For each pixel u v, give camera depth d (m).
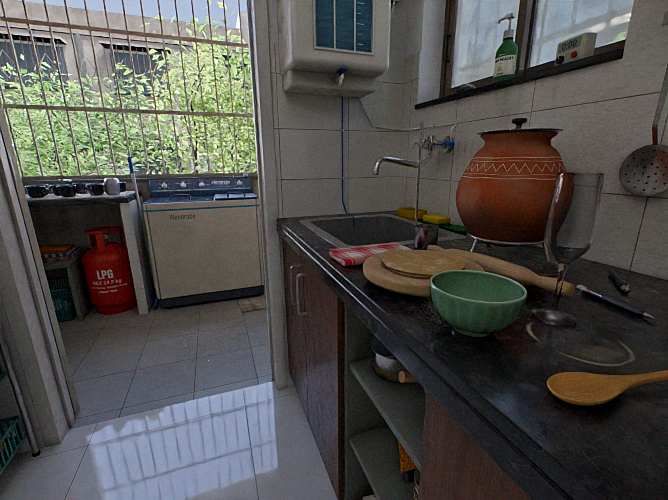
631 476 0.249
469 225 0.784
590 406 0.319
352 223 1.378
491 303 0.391
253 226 2.491
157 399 1.520
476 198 0.731
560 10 0.931
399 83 1.423
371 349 0.859
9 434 1.225
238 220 2.441
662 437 0.283
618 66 0.689
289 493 1.086
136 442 1.288
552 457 0.266
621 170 0.678
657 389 0.342
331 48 1.069
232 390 1.576
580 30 0.887
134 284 2.300
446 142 1.123
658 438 0.282
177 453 1.238
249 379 1.655
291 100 1.283
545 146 0.694
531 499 0.288
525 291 0.423
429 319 0.496
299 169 1.360
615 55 0.681
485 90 1.003
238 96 5.155
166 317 2.320
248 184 2.775
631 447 0.274
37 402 1.219
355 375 0.813
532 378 0.361
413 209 1.428
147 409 1.459
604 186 0.736
